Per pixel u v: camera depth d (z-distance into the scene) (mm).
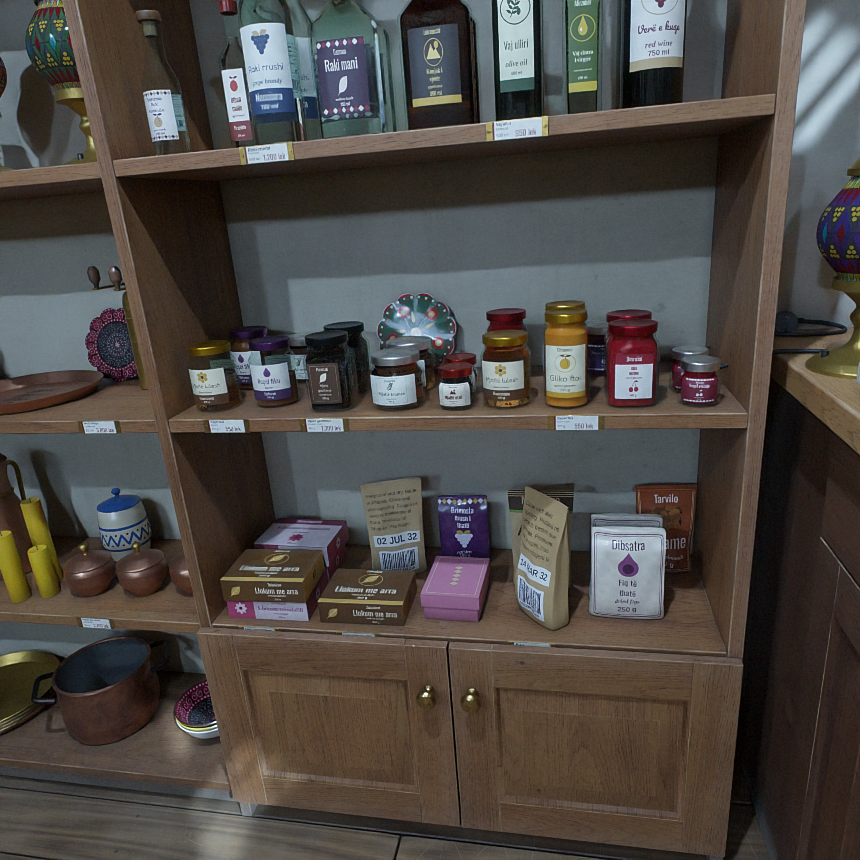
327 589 1167
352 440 1328
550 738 1086
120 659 1559
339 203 1175
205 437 1151
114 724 1394
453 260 1172
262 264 1240
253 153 877
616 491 1260
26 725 1489
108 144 911
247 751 1224
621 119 785
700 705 1010
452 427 957
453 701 1096
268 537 1282
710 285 1097
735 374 938
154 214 1012
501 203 1125
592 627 1078
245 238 1229
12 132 1244
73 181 946
